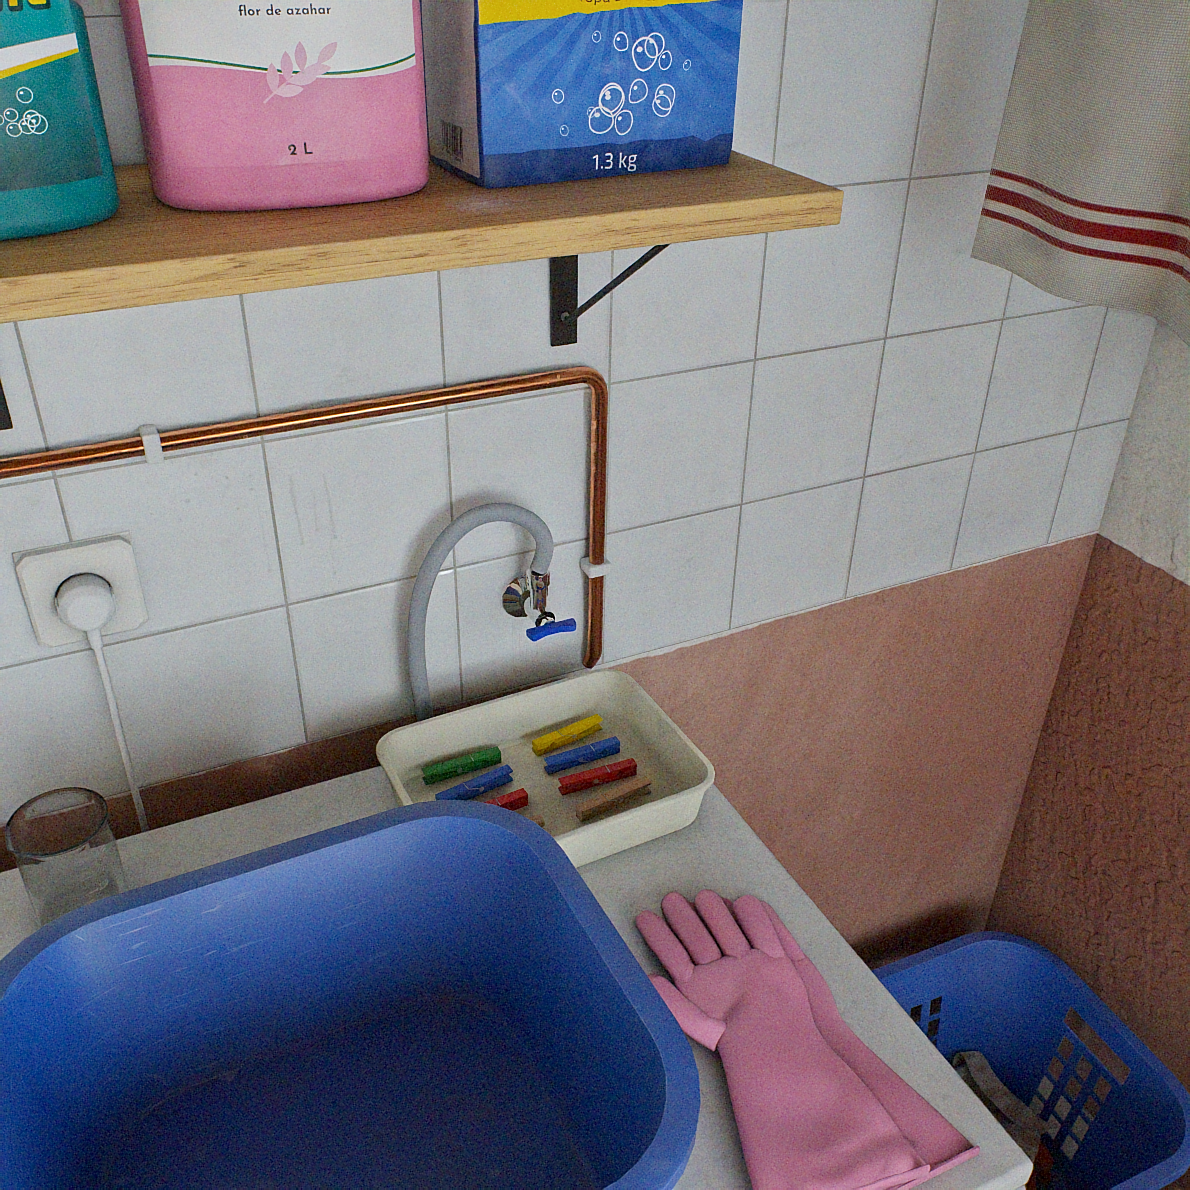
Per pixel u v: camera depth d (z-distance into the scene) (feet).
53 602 2.874
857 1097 2.453
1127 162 2.673
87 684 3.071
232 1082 2.499
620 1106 2.203
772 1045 2.558
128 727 3.189
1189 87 2.534
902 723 4.783
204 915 2.367
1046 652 4.997
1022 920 5.702
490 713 3.424
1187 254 2.655
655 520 3.662
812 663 4.341
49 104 1.918
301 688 3.380
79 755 3.164
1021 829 5.562
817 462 3.849
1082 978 5.399
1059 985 5.194
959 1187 2.340
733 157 2.677
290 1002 2.542
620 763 3.364
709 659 4.083
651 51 2.380
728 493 3.742
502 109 2.289
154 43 2.000
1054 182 2.876
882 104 3.280
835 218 2.440
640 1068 2.110
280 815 3.228
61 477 2.775
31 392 2.650
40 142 1.931
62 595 2.817
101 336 2.658
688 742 3.278
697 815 3.261
